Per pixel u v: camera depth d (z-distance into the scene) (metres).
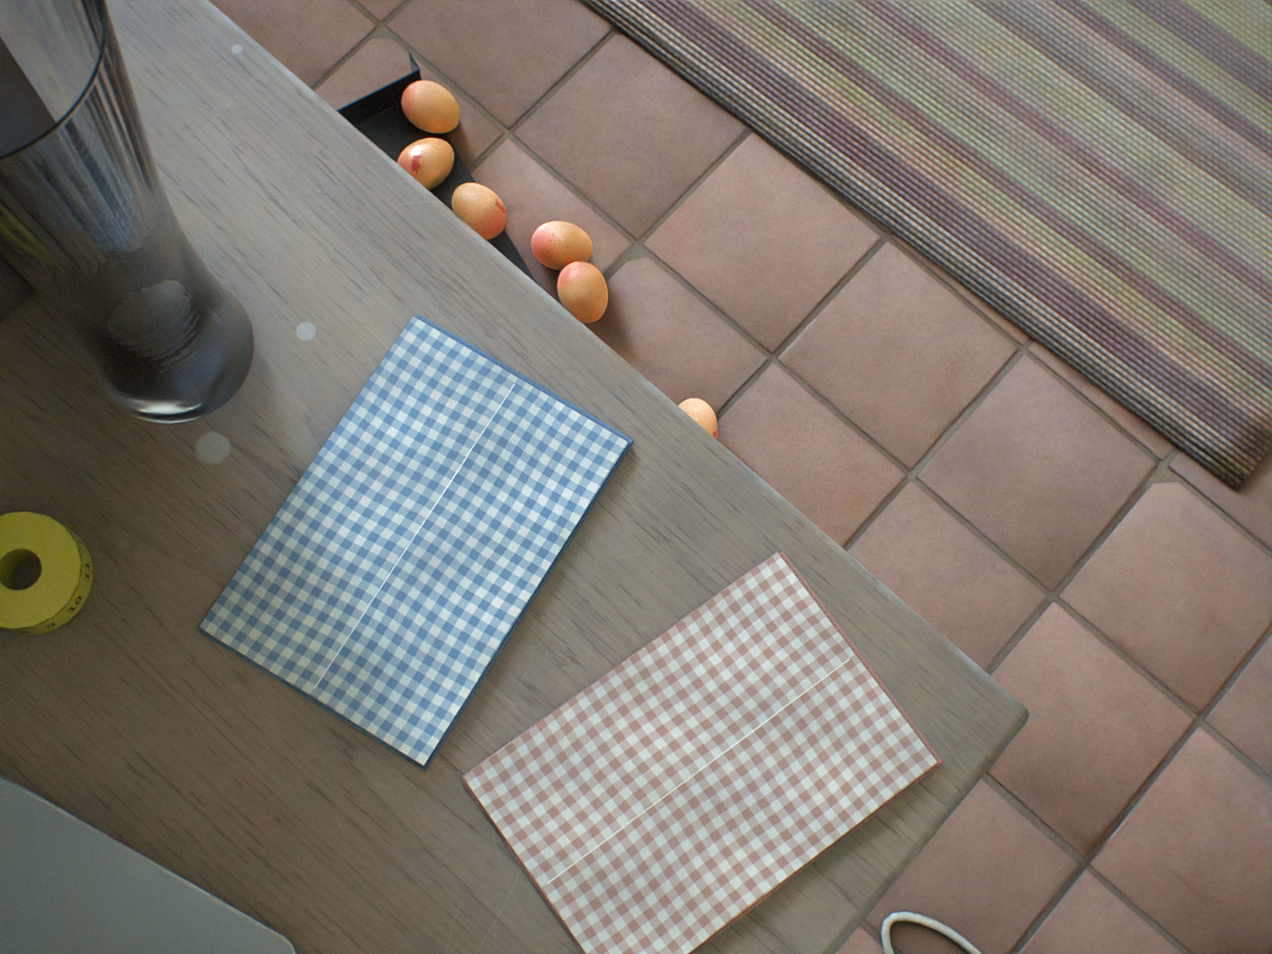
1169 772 1.354
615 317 1.432
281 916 0.561
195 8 0.649
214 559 0.592
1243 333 1.453
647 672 0.587
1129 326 1.449
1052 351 1.443
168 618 0.585
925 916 1.313
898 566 1.387
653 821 0.573
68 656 0.580
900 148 1.482
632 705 0.583
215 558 0.592
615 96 1.487
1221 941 1.321
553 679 0.587
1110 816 1.342
